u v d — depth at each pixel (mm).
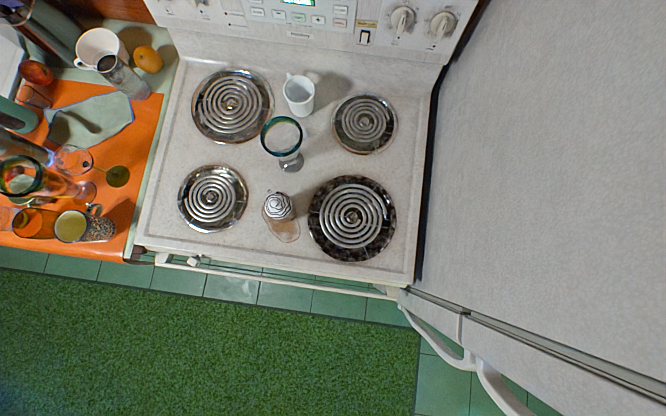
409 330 1596
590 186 296
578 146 319
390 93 836
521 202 403
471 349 476
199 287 1628
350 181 802
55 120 798
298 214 778
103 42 821
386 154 807
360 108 813
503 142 471
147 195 776
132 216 779
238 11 660
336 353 1573
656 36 252
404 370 1562
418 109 829
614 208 268
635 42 270
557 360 304
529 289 363
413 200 781
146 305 1605
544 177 365
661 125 238
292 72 834
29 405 1519
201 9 668
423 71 780
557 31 380
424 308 717
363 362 1567
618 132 274
